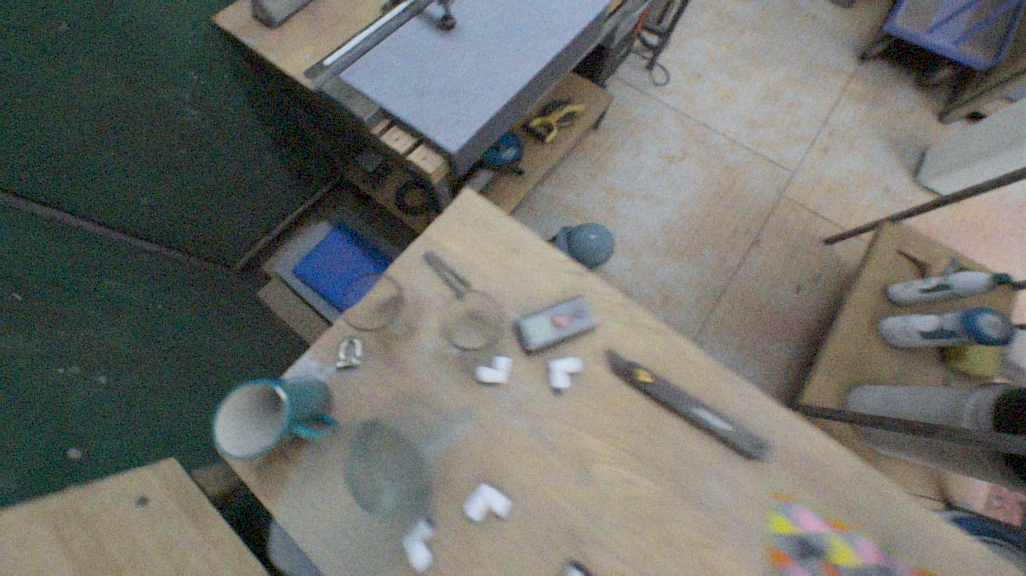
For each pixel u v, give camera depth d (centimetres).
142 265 84.6
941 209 146.6
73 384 44.8
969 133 140.3
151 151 81.9
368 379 40.1
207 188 98.6
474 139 57.5
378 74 61.1
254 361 83.0
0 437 34.4
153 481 29.5
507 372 40.3
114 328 58.7
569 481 36.4
